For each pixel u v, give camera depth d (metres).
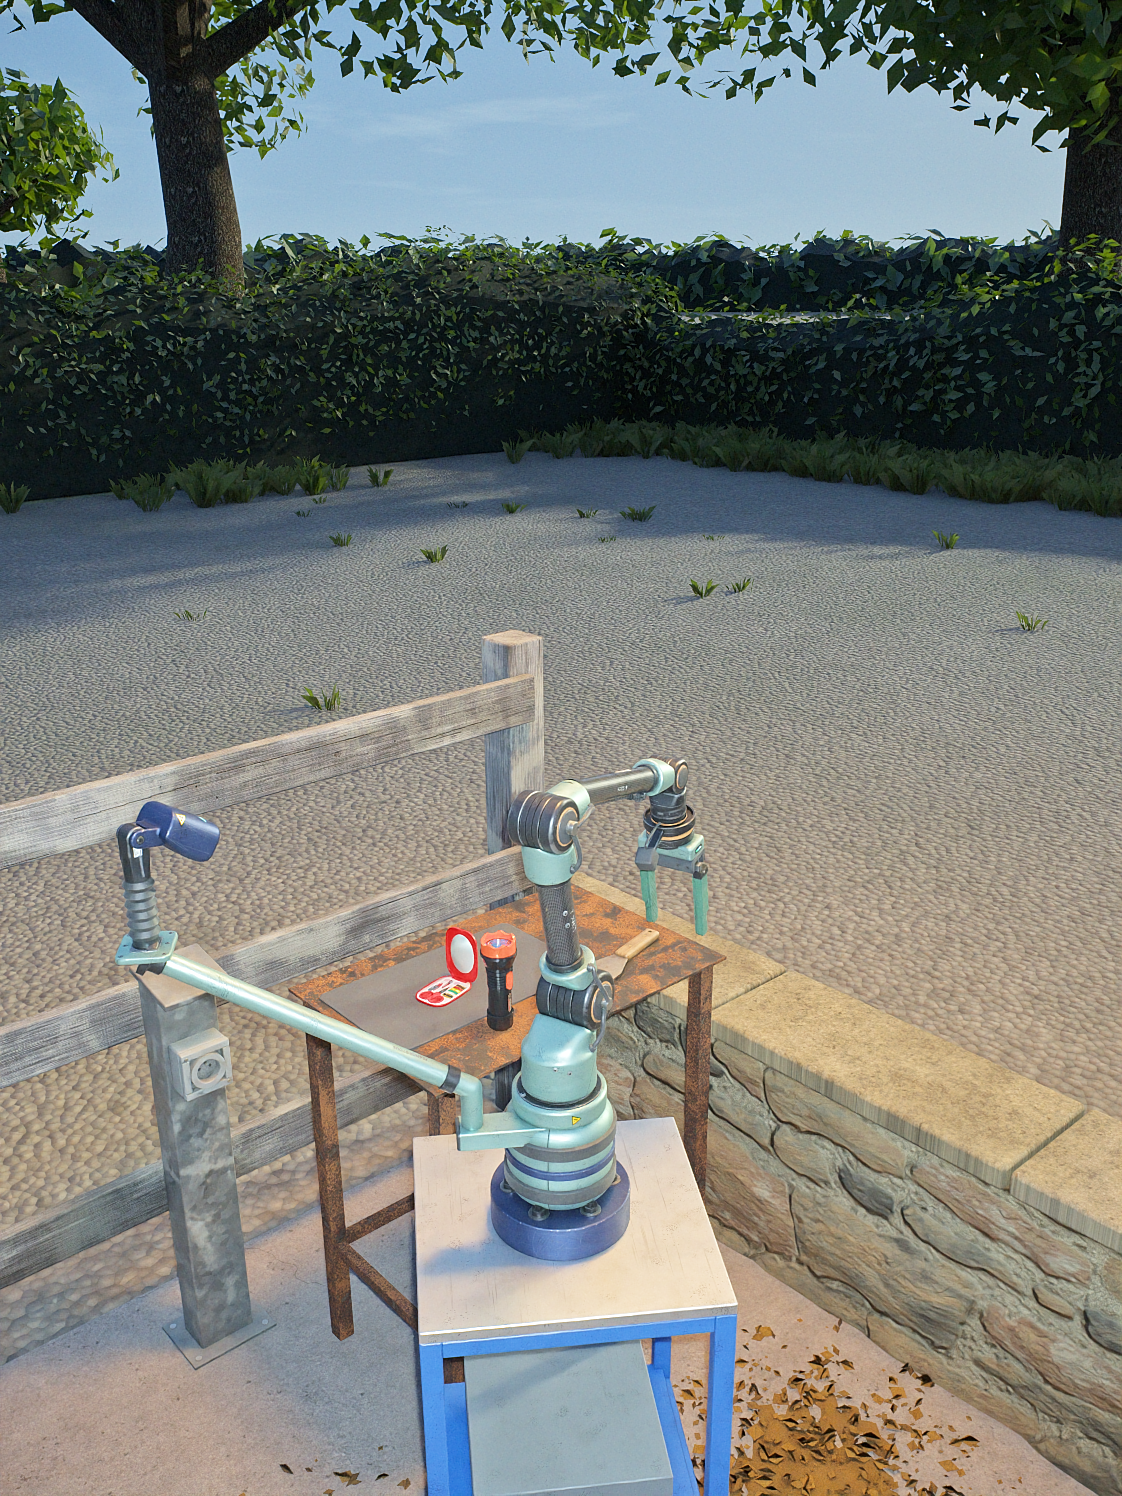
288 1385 2.220
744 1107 2.421
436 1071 1.518
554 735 5.464
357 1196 2.685
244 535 10.047
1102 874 4.116
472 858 4.295
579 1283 1.534
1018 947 3.672
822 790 4.832
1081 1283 1.947
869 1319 2.293
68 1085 3.087
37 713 5.841
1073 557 8.865
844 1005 2.421
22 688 6.216
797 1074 2.257
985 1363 2.121
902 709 5.739
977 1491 2.004
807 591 7.968
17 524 10.686
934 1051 2.271
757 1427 2.118
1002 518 10.363
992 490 11.043
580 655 6.645
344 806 4.742
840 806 4.682
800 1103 2.296
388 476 12.389
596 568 8.694
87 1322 2.360
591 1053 1.549
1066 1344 1.988
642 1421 1.748
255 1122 2.402
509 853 2.651
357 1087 2.535
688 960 2.168
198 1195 2.200
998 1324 2.076
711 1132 2.506
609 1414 1.760
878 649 6.685
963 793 4.786
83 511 11.276
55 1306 2.409
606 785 1.533
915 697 5.903
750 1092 2.404
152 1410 2.171
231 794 2.189
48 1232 2.164
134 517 10.932
